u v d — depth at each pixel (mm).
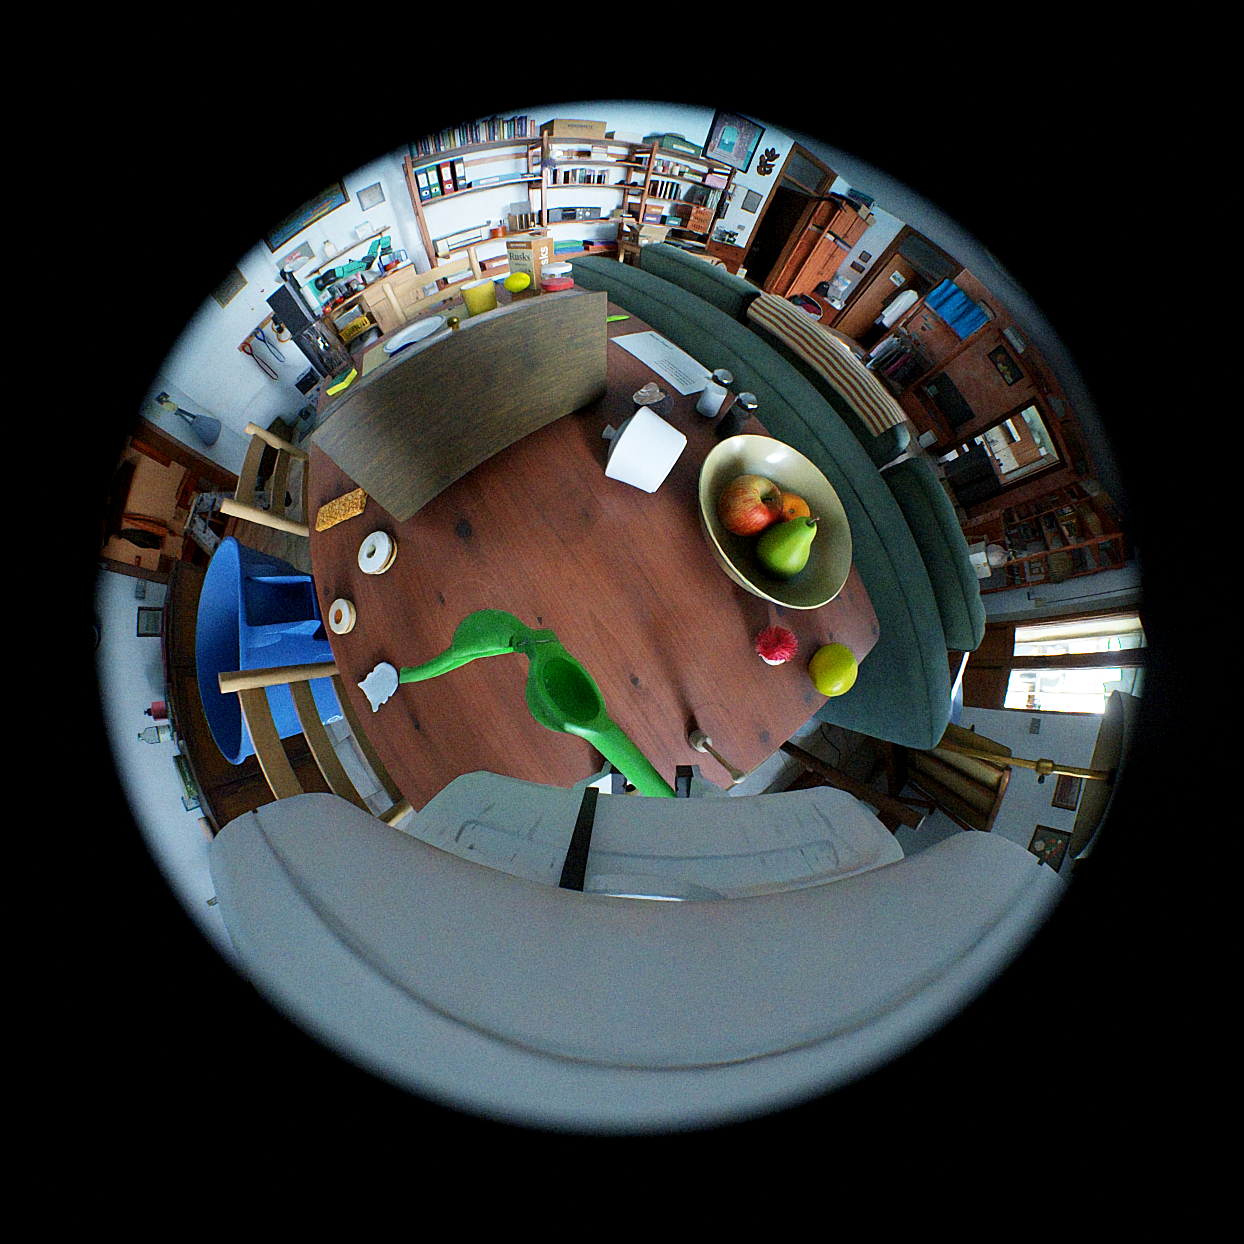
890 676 414
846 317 1492
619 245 802
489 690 280
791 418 355
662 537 317
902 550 321
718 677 309
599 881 51
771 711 312
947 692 324
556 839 78
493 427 250
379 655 266
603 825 87
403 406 153
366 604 269
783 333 310
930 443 1509
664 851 73
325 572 262
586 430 321
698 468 332
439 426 200
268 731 172
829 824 68
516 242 194
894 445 303
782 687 317
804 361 341
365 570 251
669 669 303
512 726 279
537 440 312
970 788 339
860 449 333
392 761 255
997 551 810
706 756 299
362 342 681
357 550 272
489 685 281
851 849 51
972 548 1116
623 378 338
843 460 332
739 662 313
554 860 69
